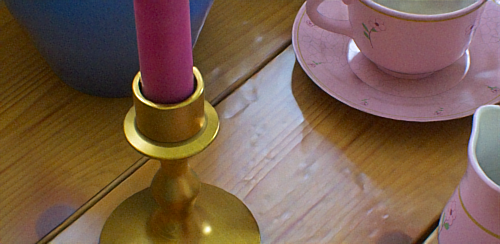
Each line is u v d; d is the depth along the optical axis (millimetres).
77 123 585
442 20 547
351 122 586
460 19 552
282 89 605
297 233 530
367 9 559
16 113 591
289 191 550
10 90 604
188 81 439
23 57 624
